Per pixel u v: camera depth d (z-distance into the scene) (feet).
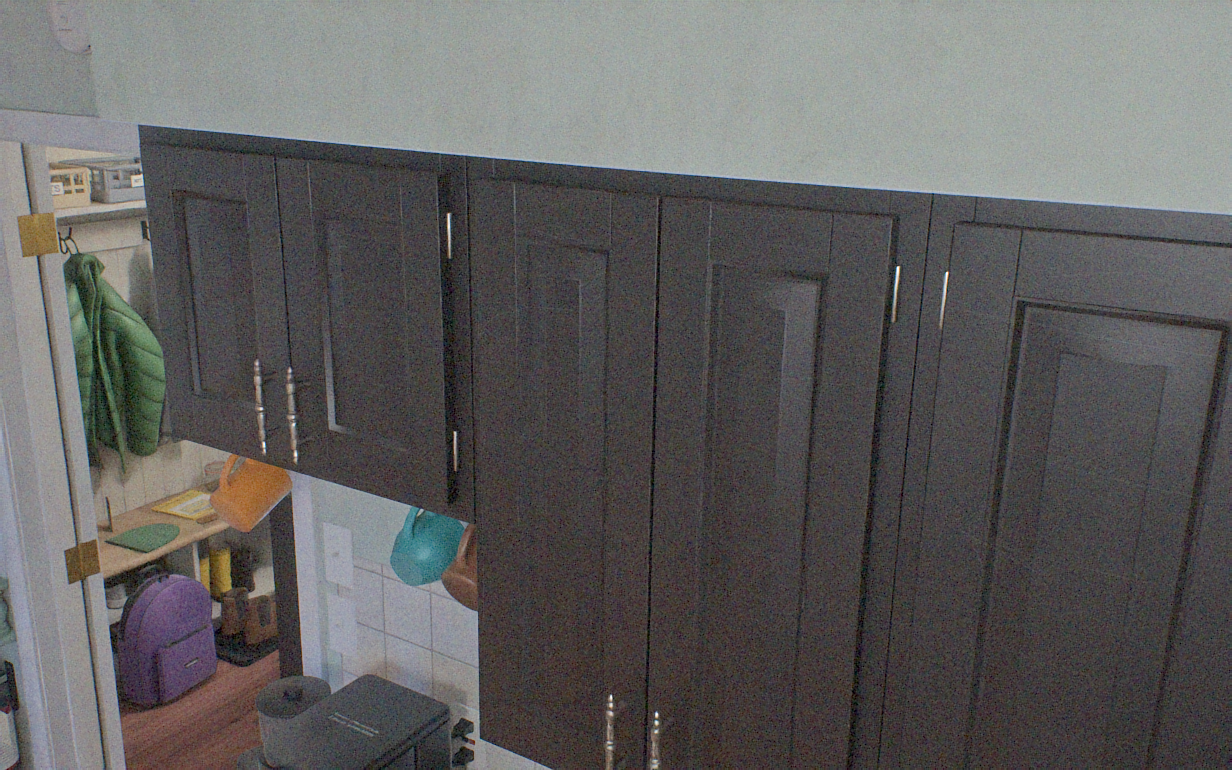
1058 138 2.893
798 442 3.648
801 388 3.595
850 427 3.510
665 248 3.720
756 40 3.267
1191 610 3.096
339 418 4.835
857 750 3.857
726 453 3.801
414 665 6.538
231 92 4.515
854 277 3.387
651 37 3.448
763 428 3.687
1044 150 2.917
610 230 3.824
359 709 5.777
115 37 4.816
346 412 4.789
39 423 8.544
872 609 3.696
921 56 3.028
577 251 3.952
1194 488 3.041
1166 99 2.744
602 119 3.610
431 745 5.712
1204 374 2.963
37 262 8.405
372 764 5.357
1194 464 3.029
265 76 4.390
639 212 3.742
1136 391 3.043
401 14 3.954
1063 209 3.090
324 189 4.519
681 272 3.709
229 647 14.304
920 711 3.617
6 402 8.343
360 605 6.675
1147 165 2.799
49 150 13.014
